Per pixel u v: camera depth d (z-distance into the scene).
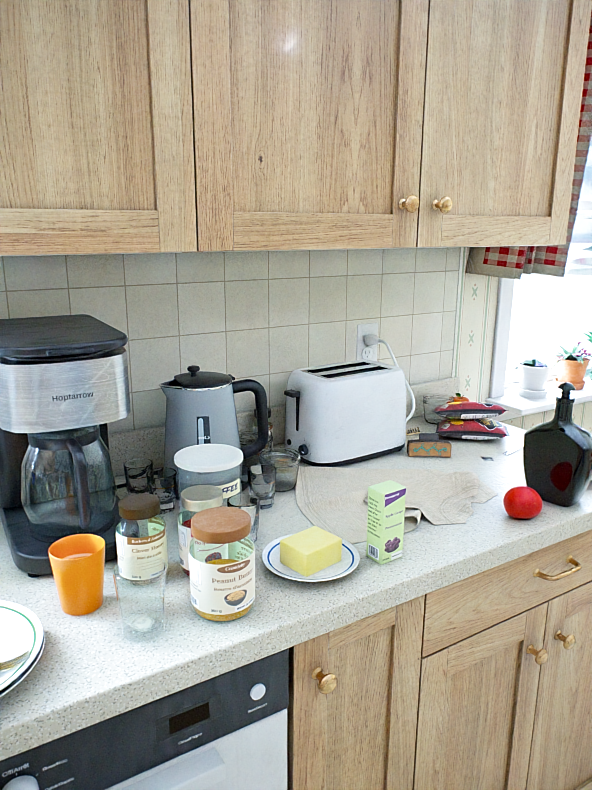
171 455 1.219
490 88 1.243
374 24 1.077
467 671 1.151
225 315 1.391
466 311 1.785
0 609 0.825
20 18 0.807
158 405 1.355
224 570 0.816
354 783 1.052
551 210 1.406
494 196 1.313
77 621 0.842
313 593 0.909
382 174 1.153
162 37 0.895
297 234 1.079
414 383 1.736
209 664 0.786
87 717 0.712
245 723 0.877
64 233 0.884
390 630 1.015
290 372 1.514
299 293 1.479
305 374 1.392
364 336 1.600
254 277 1.408
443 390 1.778
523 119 1.308
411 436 1.587
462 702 1.164
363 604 0.907
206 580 0.823
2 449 1.056
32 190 0.858
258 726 0.897
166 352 1.338
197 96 0.939
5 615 0.816
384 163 1.150
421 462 1.413
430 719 1.110
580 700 1.400
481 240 1.310
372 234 1.161
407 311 1.665
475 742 1.216
